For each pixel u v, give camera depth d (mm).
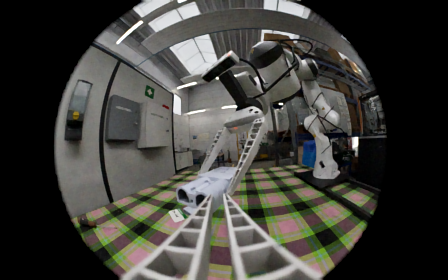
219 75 183
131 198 397
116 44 1002
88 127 314
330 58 1070
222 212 349
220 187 118
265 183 591
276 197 400
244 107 221
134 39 1570
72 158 179
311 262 61
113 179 512
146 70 2860
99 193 353
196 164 6364
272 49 146
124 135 601
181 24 1515
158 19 1374
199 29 1880
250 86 209
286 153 5471
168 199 451
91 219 116
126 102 589
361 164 740
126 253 89
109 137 462
